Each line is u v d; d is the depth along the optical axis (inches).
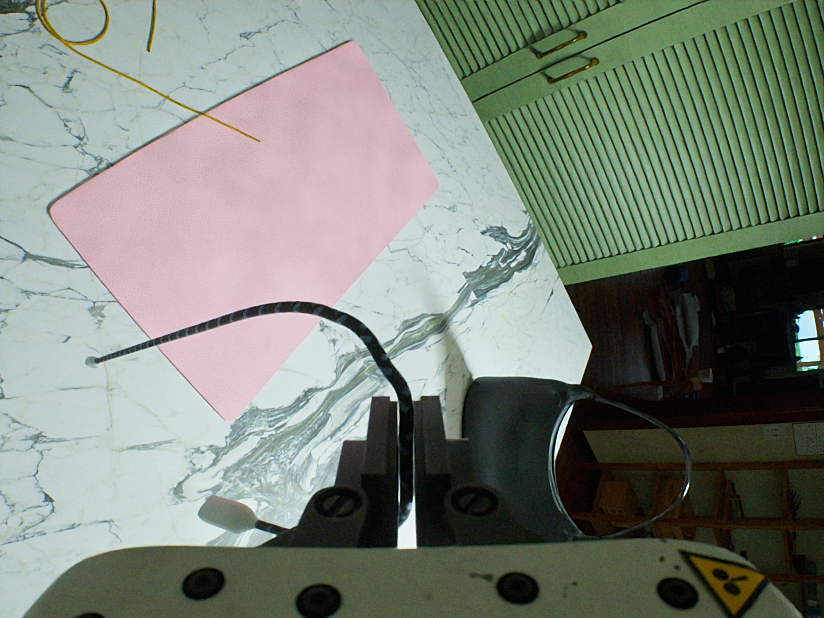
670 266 216.80
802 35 36.35
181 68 22.17
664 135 48.34
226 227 23.02
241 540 21.30
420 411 5.05
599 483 119.88
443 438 4.43
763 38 38.51
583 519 114.84
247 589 2.14
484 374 37.42
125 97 19.94
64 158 17.76
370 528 3.72
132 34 20.33
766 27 37.54
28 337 16.13
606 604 2.05
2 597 13.81
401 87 35.00
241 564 2.30
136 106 20.31
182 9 22.42
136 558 2.28
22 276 16.20
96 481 17.20
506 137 56.88
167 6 21.79
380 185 31.60
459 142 39.64
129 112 20.04
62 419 16.65
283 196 25.78
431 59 38.53
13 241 16.05
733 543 99.42
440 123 38.02
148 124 20.69
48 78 17.36
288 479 23.70
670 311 204.65
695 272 278.64
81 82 18.44
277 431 23.69
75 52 18.20
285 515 23.23
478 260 39.06
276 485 23.15
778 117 41.69
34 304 16.44
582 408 121.69
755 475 103.36
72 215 17.74
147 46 20.88
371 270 30.11
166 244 20.67
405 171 33.70
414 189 34.14
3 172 15.91
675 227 53.95
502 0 47.33
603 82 48.05
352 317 5.66
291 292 25.36
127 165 19.67
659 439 110.74
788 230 47.52
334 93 29.63
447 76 39.91
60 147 17.66
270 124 25.71
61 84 17.78
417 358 32.06
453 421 33.86
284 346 24.57
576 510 120.98
